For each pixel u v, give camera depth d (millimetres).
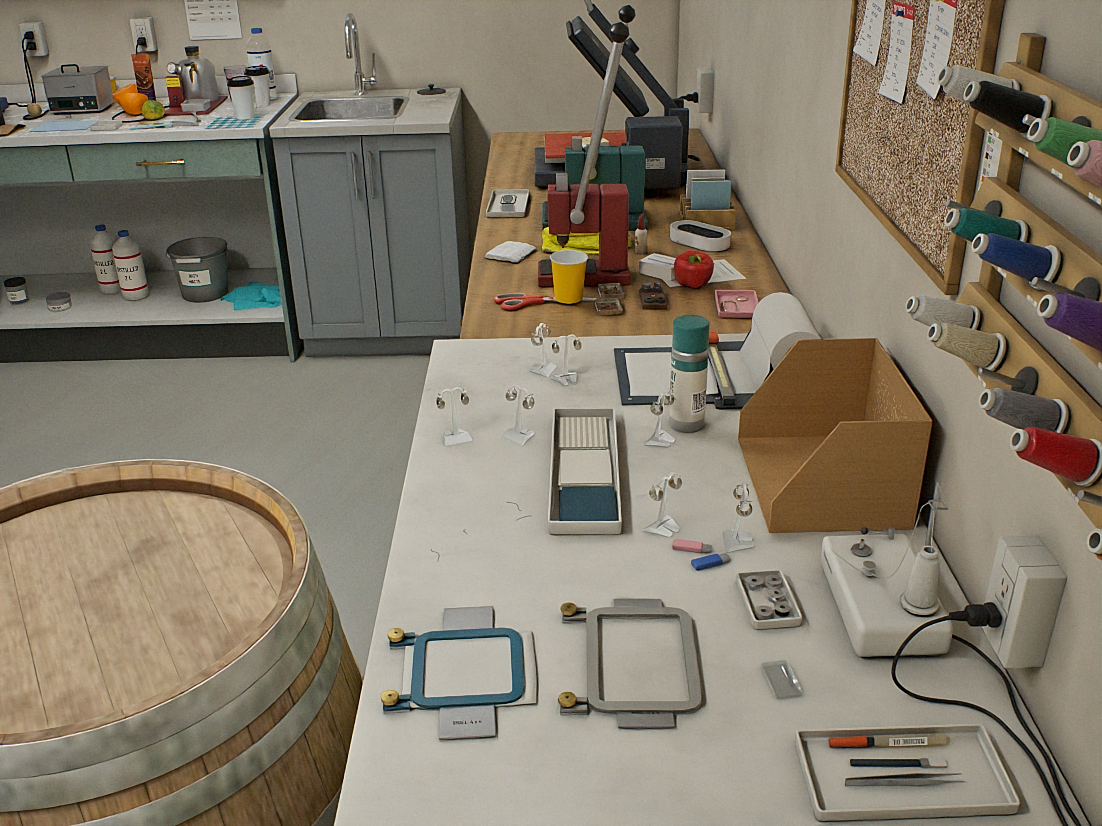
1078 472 910
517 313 2195
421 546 1443
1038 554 1097
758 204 2604
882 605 1234
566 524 1451
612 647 1256
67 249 4427
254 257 4453
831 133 1918
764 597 1325
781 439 1670
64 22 4006
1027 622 1089
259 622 1290
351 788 1073
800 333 1755
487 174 3113
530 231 2651
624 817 1035
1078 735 1040
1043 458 907
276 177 3834
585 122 4210
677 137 2779
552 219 2262
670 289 2295
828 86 1929
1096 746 1004
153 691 1185
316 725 1313
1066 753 1066
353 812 1046
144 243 4418
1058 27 1049
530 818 1036
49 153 3658
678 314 2174
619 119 4205
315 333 4001
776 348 1768
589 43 2795
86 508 1520
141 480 1564
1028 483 1149
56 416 3720
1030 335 1098
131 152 3661
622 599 1326
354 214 3783
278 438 3550
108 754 1102
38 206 4337
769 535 1449
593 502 1511
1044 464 912
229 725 1182
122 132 3621
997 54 1197
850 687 1187
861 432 1380
